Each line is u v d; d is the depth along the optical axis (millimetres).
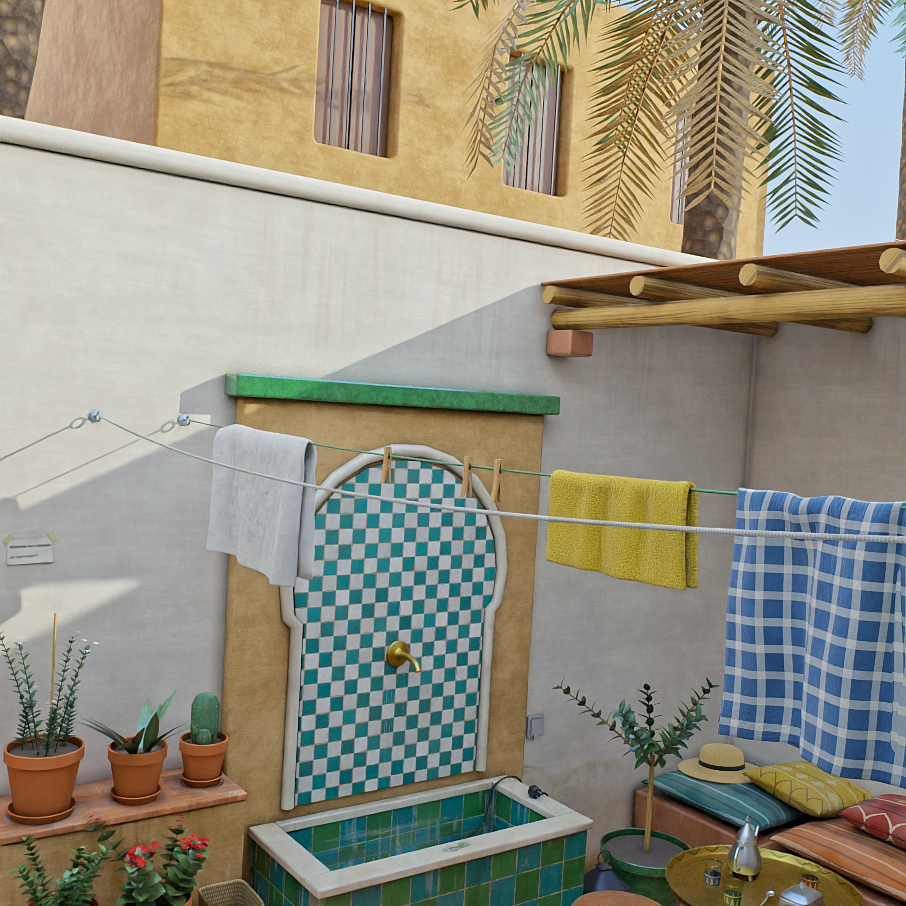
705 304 3194
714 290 3513
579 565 1547
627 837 3802
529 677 3850
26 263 2729
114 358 2879
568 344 3690
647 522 1452
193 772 2907
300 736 3221
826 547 1200
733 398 4432
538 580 3847
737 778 4068
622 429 4054
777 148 7650
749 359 4479
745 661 1286
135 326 2908
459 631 3560
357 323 3327
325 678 3261
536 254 3745
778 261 2945
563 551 1586
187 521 3033
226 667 3098
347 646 3301
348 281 3298
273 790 3186
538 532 3832
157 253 2932
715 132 5433
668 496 1411
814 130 7453
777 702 1273
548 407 3692
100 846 2478
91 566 2878
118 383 2890
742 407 4471
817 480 4214
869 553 1146
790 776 3885
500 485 1748
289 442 2394
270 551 2434
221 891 2804
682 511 1389
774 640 1271
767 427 4427
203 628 3083
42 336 2764
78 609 2864
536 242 3755
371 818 3368
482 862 3100
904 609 1131
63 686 2853
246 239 3087
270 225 3129
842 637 1157
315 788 3264
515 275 3694
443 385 3540
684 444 4269
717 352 4354
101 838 2591
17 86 6102
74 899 2508
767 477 4420
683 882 3183
